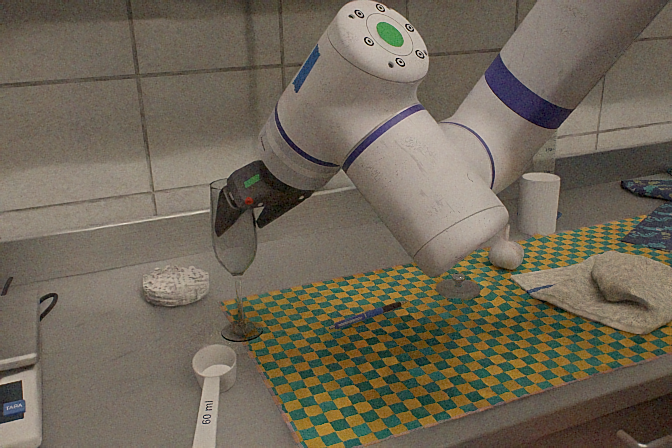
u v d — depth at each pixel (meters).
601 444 0.839
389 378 0.798
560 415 0.742
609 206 1.378
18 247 1.057
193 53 1.092
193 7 1.069
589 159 1.487
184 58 1.089
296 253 1.177
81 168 1.078
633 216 1.313
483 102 0.679
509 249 1.067
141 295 1.031
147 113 1.093
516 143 0.679
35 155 1.045
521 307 0.958
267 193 0.735
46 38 0.999
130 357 0.859
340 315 0.951
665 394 0.810
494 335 0.888
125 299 1.019
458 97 1.324
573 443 0.815
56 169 1.064
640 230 1.234
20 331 0.778
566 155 1.467
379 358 0.841
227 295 1.024
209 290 1.042
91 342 0.898
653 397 0.801
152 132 1.106
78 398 0.776
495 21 1.303
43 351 0.878
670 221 1.274
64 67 1.022
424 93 1.290
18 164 1.039
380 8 0.609
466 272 1.076
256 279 1.077
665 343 0.859
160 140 1.115
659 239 1.190
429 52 1.266
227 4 1.089
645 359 0.824
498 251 1.073
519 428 0.721
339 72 0.584
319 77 0.603
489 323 0.919
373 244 1.209
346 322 0.912
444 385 0.781
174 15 1.062
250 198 0.733
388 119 0.596
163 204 1.152
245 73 1.137
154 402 0.765
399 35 0.602
